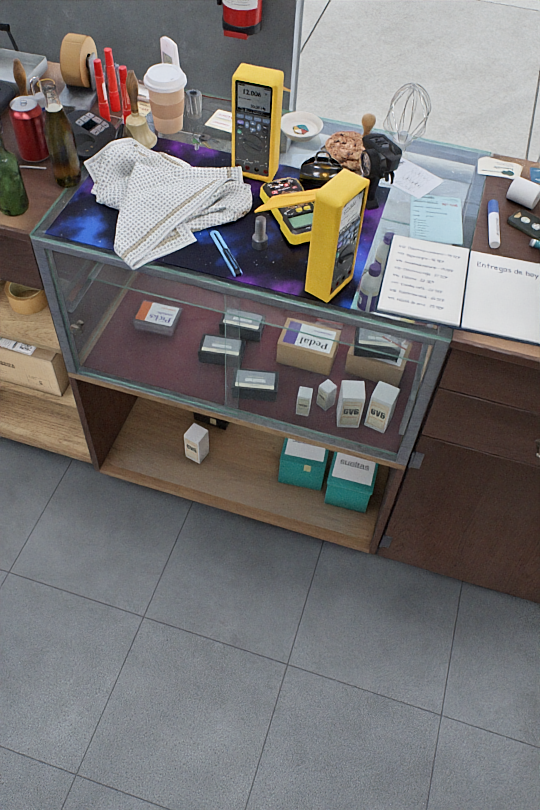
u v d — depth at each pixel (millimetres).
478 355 1321
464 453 1548
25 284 1569
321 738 1785
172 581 2016
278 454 2161
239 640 1923
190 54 3013
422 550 1910
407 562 1983
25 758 1737
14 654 1883
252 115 1443
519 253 1448
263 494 2078
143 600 1981
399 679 1876
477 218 1511
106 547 2071
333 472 1987
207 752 1758
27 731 1773
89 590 1993
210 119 1691
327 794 1712
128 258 1385
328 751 1768
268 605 1983
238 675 1869
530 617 1987
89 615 1951
